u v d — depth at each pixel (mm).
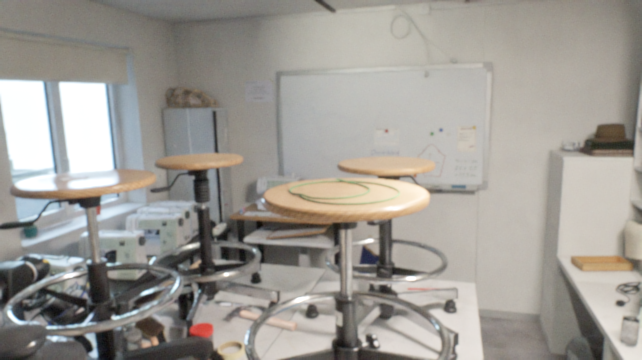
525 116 3518
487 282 3815
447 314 1795
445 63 3630
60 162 3266
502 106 3552
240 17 4037
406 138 3783
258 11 3788
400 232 3968
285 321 1719
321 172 4043
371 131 3856
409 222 3930
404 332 1665
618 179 3005
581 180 3068
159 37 4037
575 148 3311
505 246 3725
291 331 1692
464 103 3609
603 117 3371
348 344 982
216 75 4204
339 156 3972
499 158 3623
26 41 2843
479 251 3790
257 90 4115
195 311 1654
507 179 3633
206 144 4006
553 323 3251
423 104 3699
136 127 3827
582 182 3068
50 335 1043
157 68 4021
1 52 2689
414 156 3790
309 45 3913
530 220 3637
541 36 3395
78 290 1637
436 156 3740
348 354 975
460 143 3668
